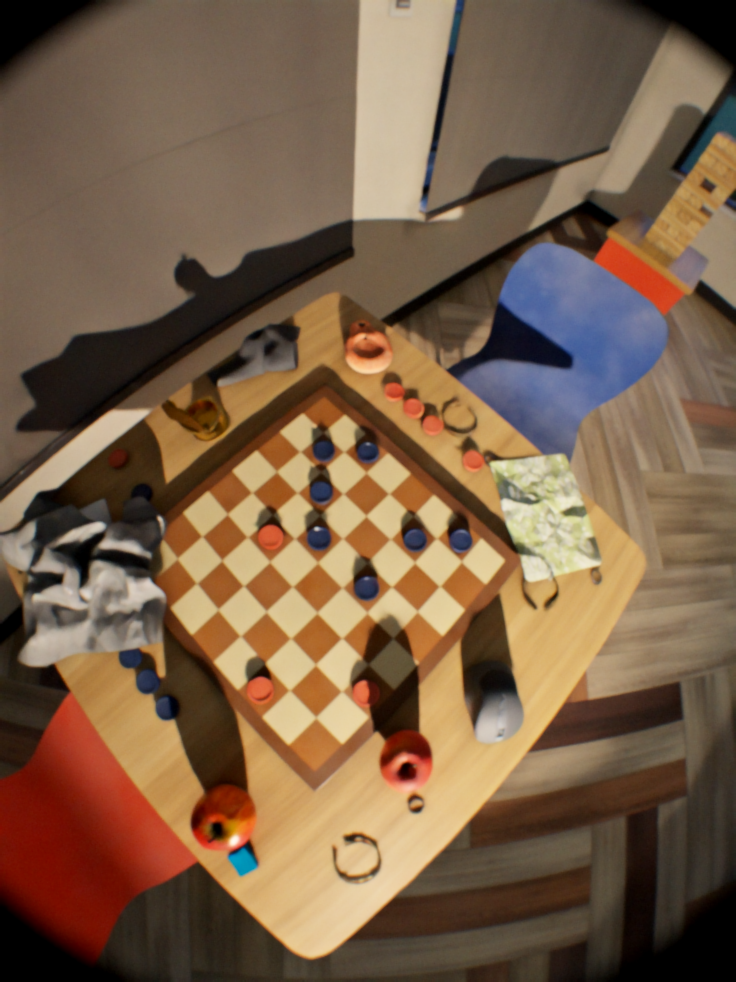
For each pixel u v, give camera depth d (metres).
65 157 0.355
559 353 0.837
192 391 0.541
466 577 0.452
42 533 0.390
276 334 0.566
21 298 0.444
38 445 0.648
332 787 0.361
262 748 0.372
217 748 0.367
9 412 0.549
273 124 0.528
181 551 0.439
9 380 0.513
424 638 0.421
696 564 1.270
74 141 0.347
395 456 0.508
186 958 0.679
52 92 0.284
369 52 0.546
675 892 0.791
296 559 0.447
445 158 0.898
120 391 0.726
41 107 0.288
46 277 0.454
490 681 0.387
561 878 0.836
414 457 0.523
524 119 0.964
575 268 0.679
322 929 0.292
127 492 0.474
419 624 0.427
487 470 0.523
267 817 0.342
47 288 0.467
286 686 0.391
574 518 0.503
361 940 0.750
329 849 0.332
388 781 0.329
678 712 1.048
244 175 0.575
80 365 0.613
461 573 0.454
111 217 0.466
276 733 0.370
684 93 1.273
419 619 0.429
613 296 0.665
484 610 0.449
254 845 0.327
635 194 1.892
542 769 0.978
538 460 0.535
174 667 0.397
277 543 0.446
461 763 0.378
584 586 0.467
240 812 0.302
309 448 0.504
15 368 0.509
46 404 0.606
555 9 0.627
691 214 1.240
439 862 0.860
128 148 0.406
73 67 0.278
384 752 0.345
